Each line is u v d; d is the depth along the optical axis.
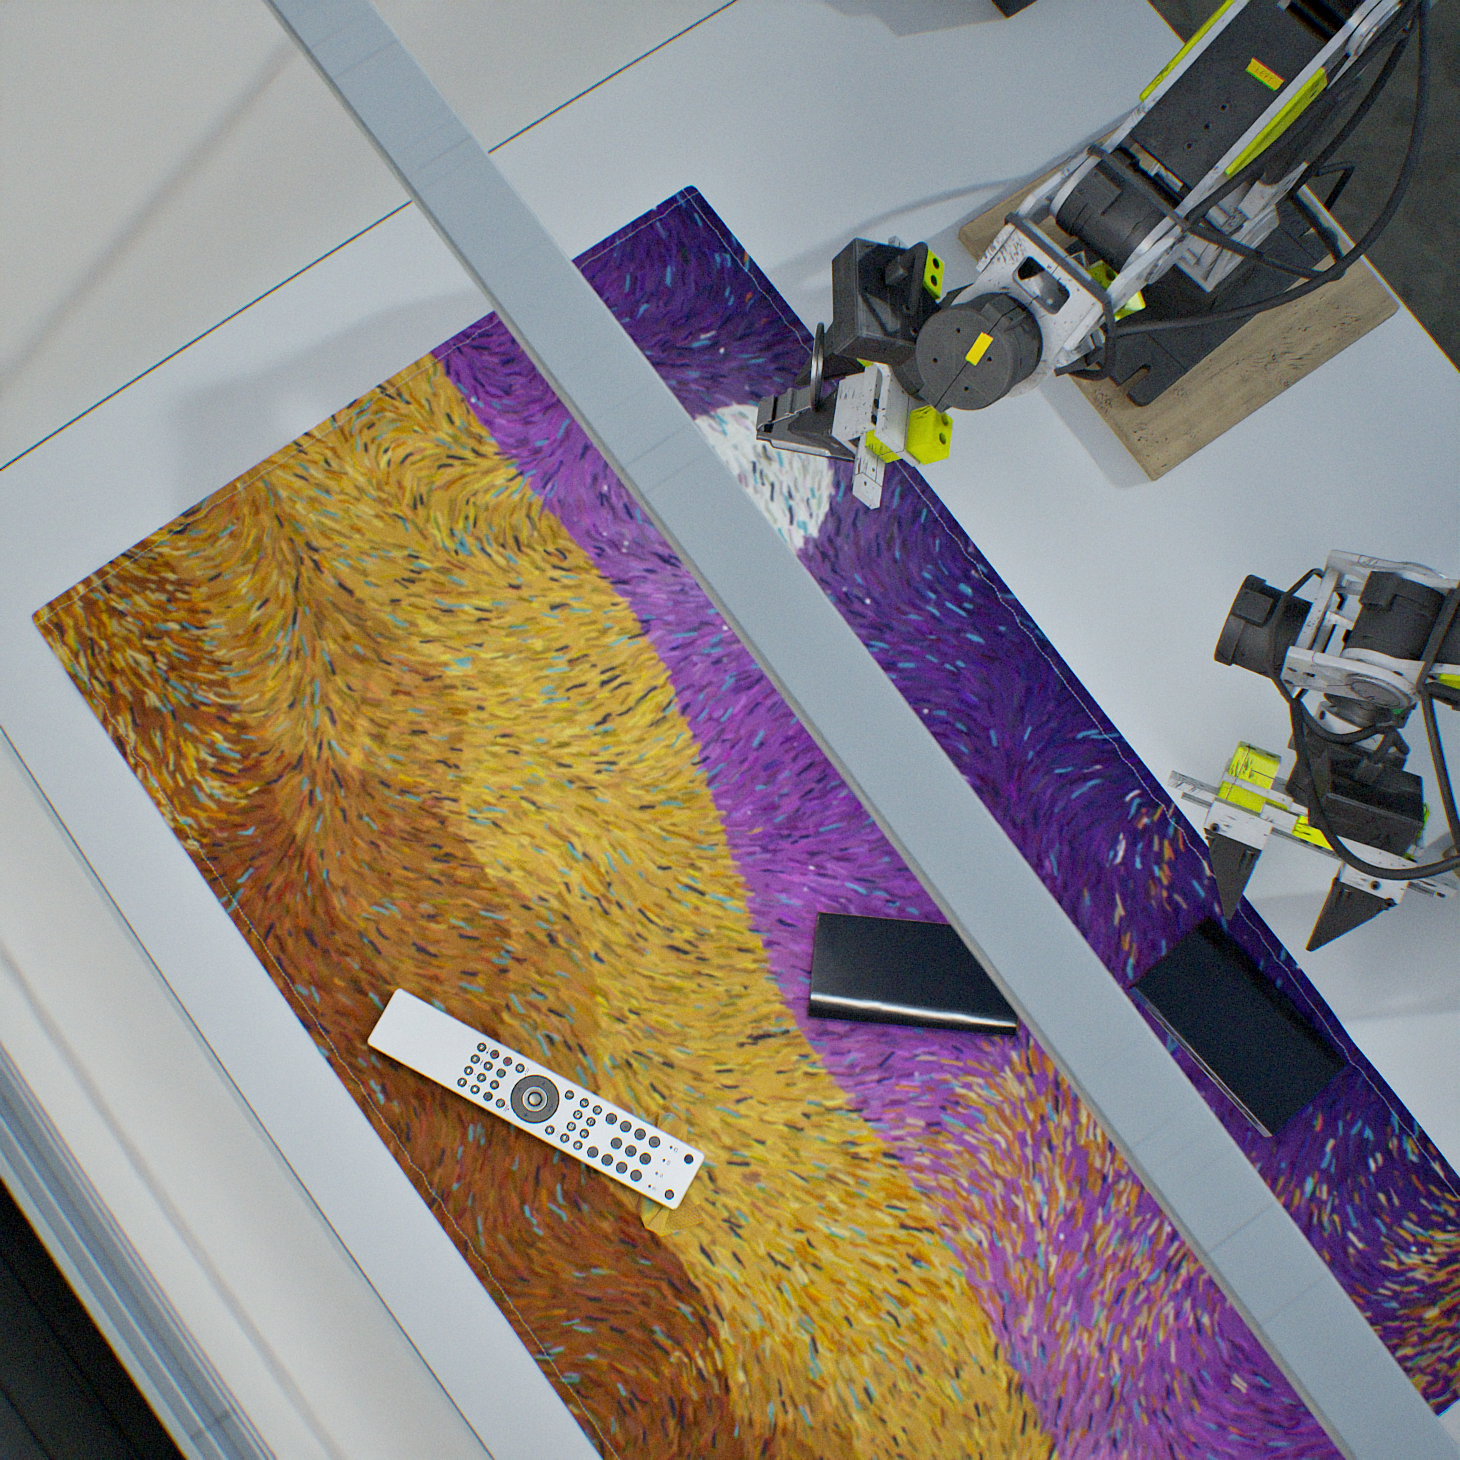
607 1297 1.549
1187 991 1.569
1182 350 1.669
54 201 1.406
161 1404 0.863
